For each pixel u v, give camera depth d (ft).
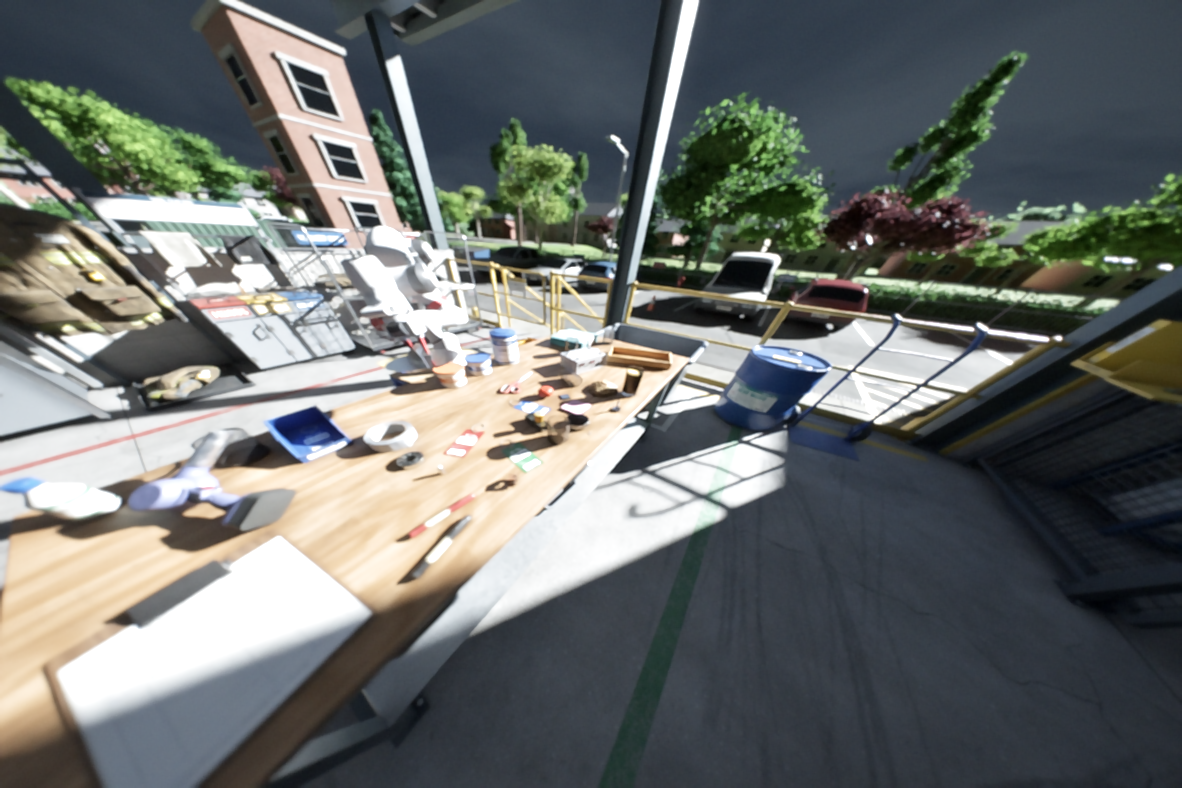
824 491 5.160
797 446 6.312
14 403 4.816
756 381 5.951
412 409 2.876
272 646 1.213
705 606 3.400
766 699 2.725
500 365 3.958
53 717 1.019
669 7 4.809
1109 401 4.471
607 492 4.850
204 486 1.724
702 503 4.760
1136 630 3.439
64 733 0.990
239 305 6.850
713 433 6.567
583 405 3.078
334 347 8.846
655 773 2.308
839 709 2.694
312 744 1.480
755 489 5.106
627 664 2.892
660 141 5.917
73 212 5.458
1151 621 3.206
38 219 4.443
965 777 2.380
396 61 8.094
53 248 4.632
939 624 3.374
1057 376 4.945
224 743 0.983
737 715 2.621
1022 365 5.053
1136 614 3.352
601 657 2.929
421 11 8.900
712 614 3.330
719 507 4.707
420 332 2.431
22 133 4.942
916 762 2.436
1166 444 4.550
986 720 2.685
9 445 5.009
